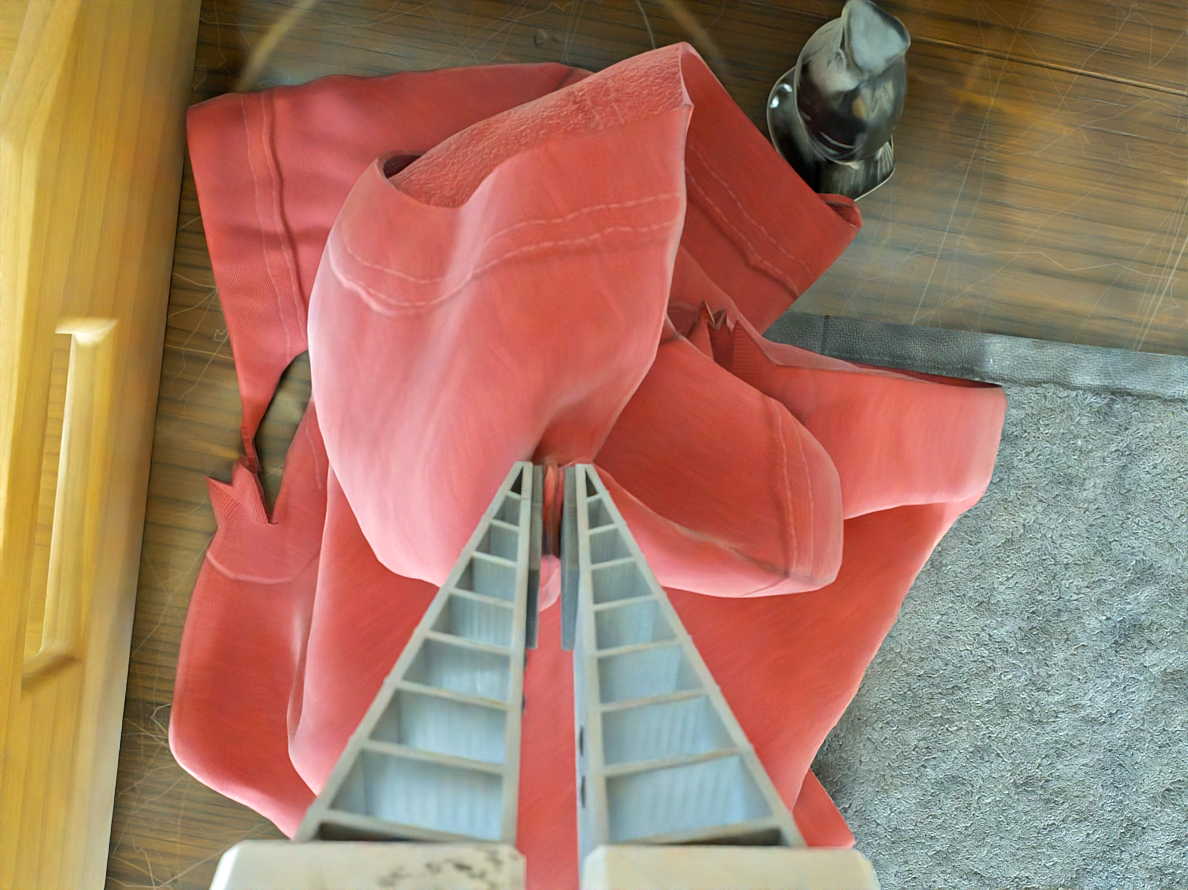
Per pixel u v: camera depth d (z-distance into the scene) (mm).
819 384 197
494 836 99
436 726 107
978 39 235
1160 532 245
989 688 249
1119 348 244
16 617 192
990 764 251
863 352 239
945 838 254
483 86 228
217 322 241
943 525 235
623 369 170
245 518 242
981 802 253
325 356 198
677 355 180
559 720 227
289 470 241
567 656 221
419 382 172
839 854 85
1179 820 254
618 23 234
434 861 82
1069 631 248
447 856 82
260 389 239
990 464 219
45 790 216
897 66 195
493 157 188
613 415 179
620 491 169
